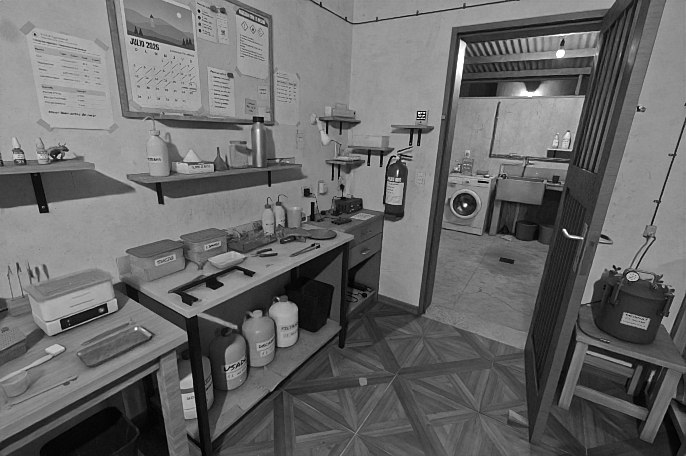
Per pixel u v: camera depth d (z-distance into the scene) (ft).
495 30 6.320
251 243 5.652
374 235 8.103
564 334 4.409
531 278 11.074
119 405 4.398
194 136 4.893
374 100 7.870
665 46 5.047
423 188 7.702
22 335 2.750
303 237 5.873
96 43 3.669
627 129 3.600
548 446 4.998
